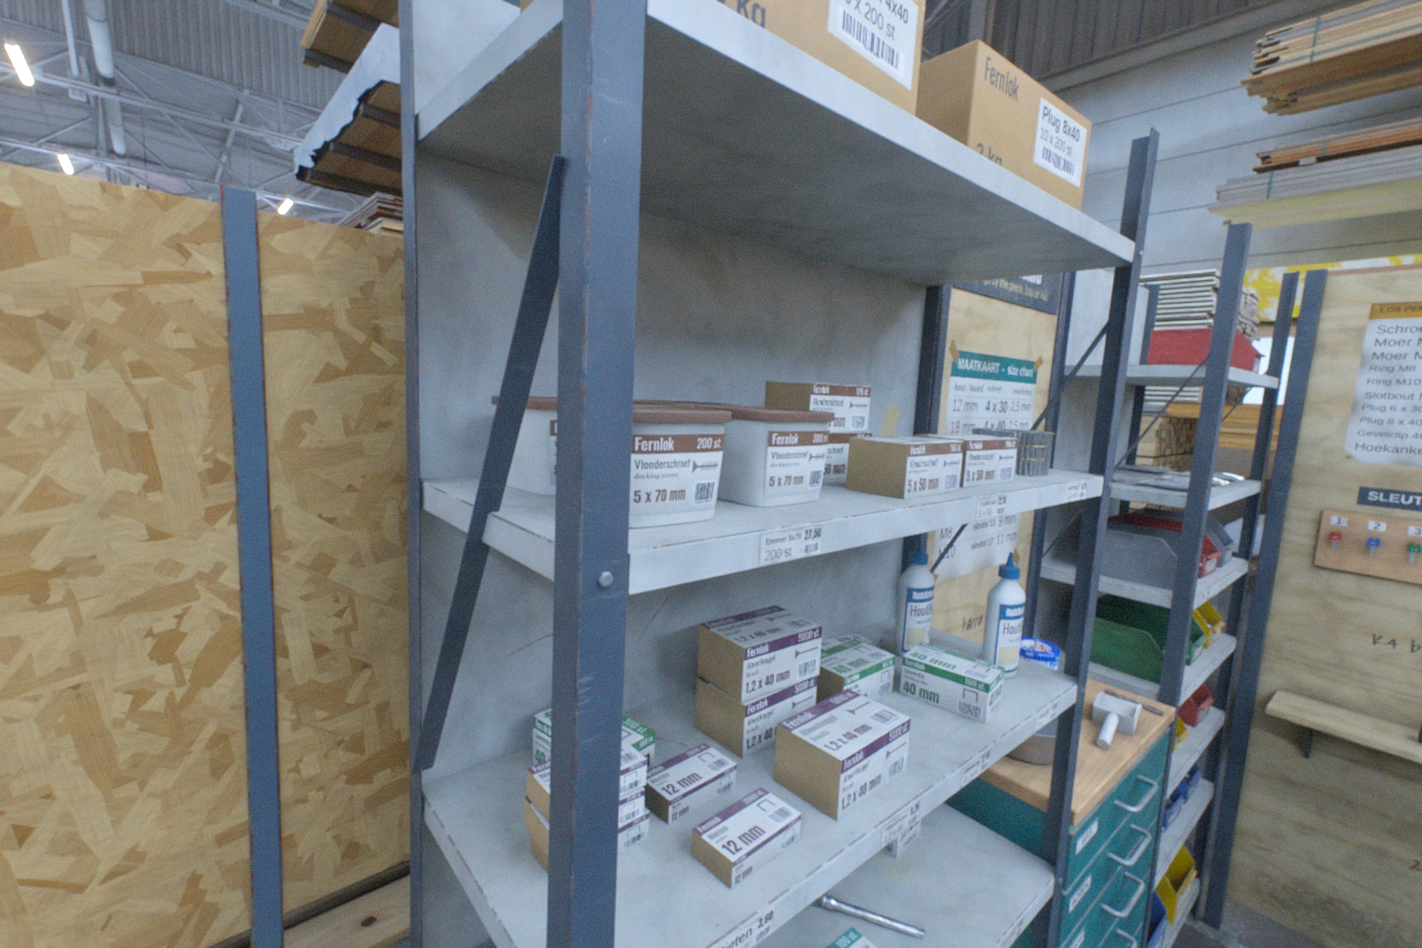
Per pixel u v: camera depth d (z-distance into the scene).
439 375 0.653
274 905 0.760
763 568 1.018
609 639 0.404
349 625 0.776
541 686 0.778
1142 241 0.949
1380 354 1.689
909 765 0.774
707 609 0.947
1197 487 1.439
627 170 0.370
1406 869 1.704
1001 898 1.014
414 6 0.598
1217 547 1.795
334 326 0.726
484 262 0.669
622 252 0.374
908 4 0.592
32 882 0.625
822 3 0.510
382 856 0.839
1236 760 1.944
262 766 0.733
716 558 0.459
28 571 0.594
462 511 0.551
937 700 0.922
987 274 1.075
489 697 0.735
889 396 1.188
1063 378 1.639
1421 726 1.609
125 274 0.610
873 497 0.673
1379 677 1.719
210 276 0.650
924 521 0.645
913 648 0.981
